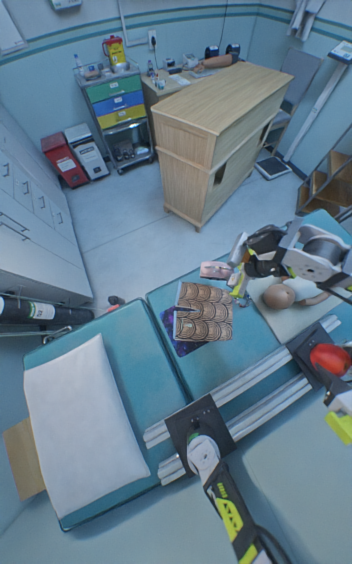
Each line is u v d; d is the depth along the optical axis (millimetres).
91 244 1550
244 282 367
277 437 430
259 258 297
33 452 605
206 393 510
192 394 517
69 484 358
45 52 1013
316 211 772
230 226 1573
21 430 634
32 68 1053
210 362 542
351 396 179
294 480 308
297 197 1692
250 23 1330
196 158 914
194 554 260
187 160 962
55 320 897
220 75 970
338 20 898
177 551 276
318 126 1395
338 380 205
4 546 429
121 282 1398
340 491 248
